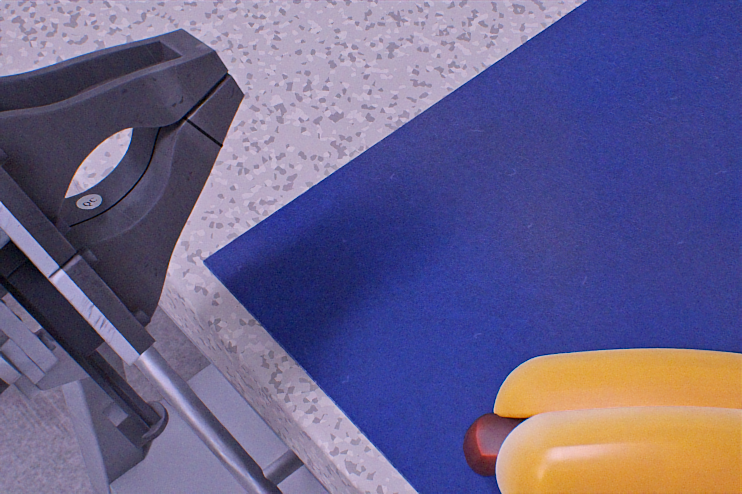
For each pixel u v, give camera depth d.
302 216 0.621
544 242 0.618
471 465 0.552
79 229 0.410
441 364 0.585
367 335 0.591
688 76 0.669
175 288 0.606
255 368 0.585
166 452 1.281
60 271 0.390
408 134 0.646
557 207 0.628
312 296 0.600
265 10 0.686
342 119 0.653
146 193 0.416
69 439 1.503
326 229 0.618
